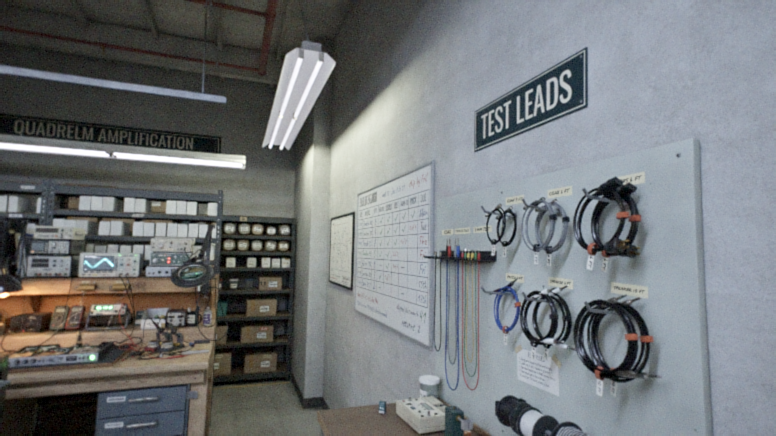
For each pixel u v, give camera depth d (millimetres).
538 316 1333
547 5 1402
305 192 4901
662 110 1006
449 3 2071
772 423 787
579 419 1165
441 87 2109
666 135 993
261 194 5713
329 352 4193
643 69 1058
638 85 1069
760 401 804
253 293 5155
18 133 4903
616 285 1070
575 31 1278
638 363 955
